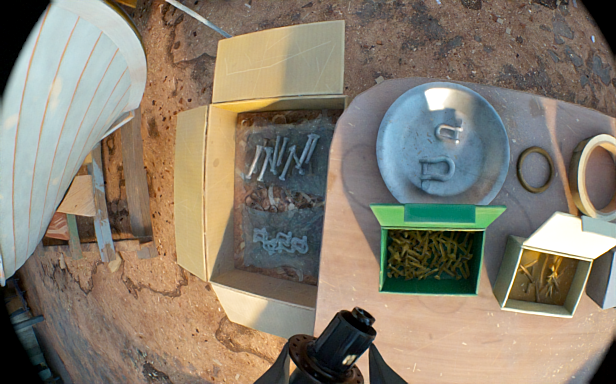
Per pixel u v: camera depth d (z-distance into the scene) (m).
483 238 0.234
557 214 0.161
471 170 0.271
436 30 0.917
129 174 1.445
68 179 0.940
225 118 0.525
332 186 0.327
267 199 0.549
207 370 1.504
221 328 1.403
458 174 0.277
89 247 1.558
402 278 0.300
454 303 0.289
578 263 0.215
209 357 1.476
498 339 0.271
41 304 3.178
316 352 0.189
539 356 0.249
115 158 1.605
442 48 0.920
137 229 1.458
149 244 1.414
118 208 1.644
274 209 0.542
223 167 0.537
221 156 0.528
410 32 0.953
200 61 1.297
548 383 0.241
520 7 0.766
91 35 0.419
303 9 1.088
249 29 1.186
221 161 0.529
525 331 0.258
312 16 1.078
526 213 0.254
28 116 0.409
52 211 1.012
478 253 0.245
